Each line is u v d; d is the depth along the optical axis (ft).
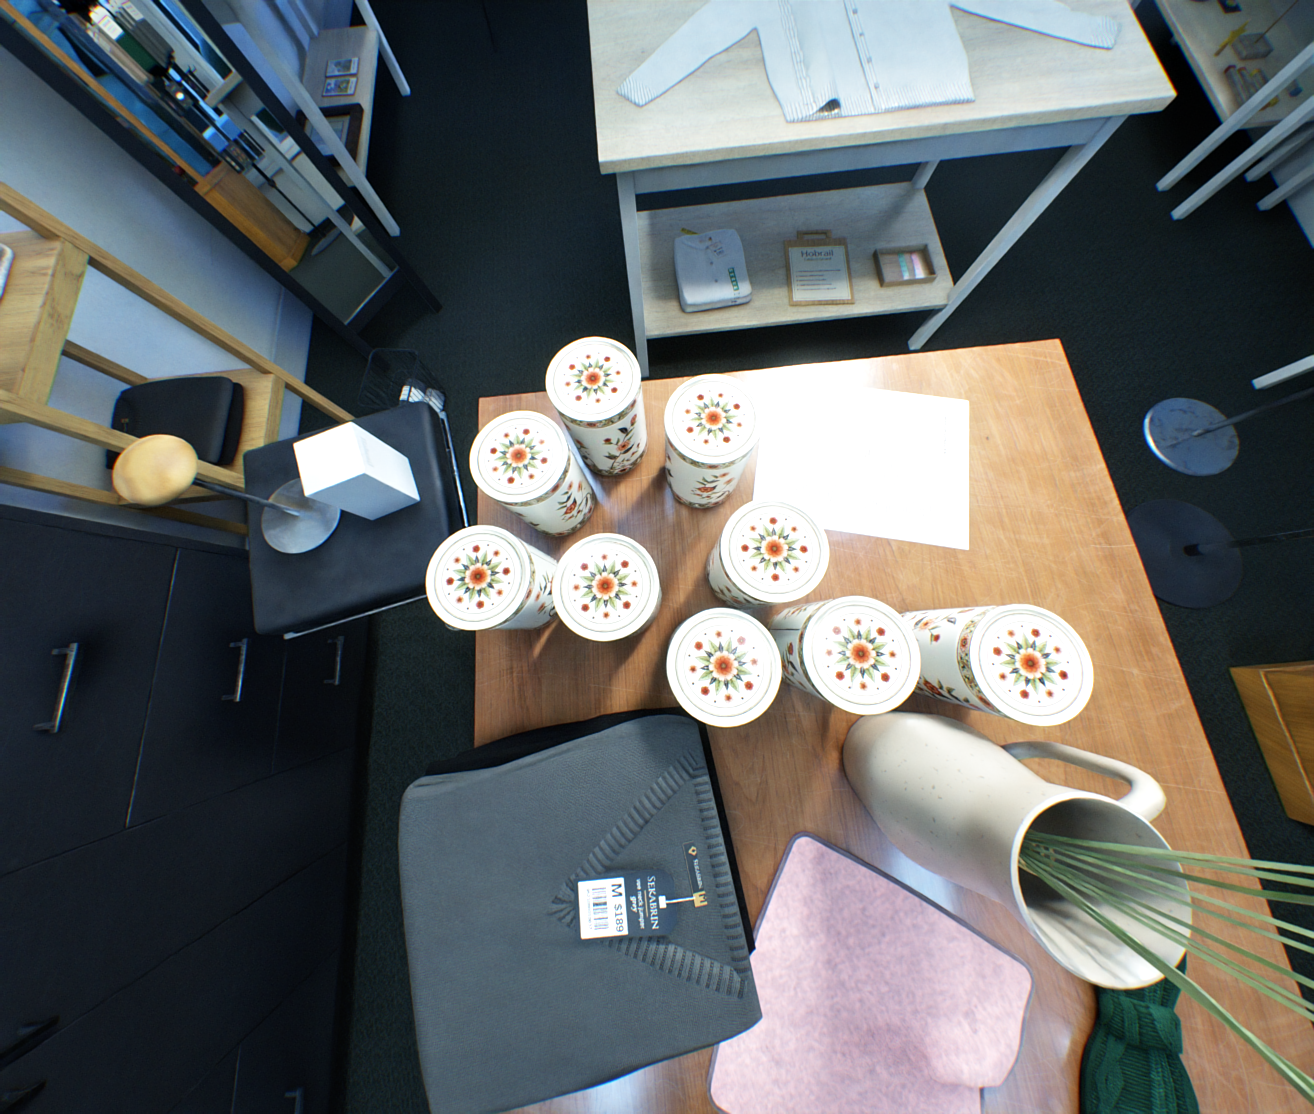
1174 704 1.317
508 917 0.993
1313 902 0.420
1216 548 3.959
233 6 3.599
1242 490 4.413
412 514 2.000
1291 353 4.751
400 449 2.083
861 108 2.601
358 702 4.240
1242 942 1.171
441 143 6.079
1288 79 4.258
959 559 1.451
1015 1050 1.115
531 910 0.997
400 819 1.073
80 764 2.124
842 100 2.625
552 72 6.325
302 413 5.120
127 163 3.616
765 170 2.850
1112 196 5.359
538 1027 0.938
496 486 1.130
